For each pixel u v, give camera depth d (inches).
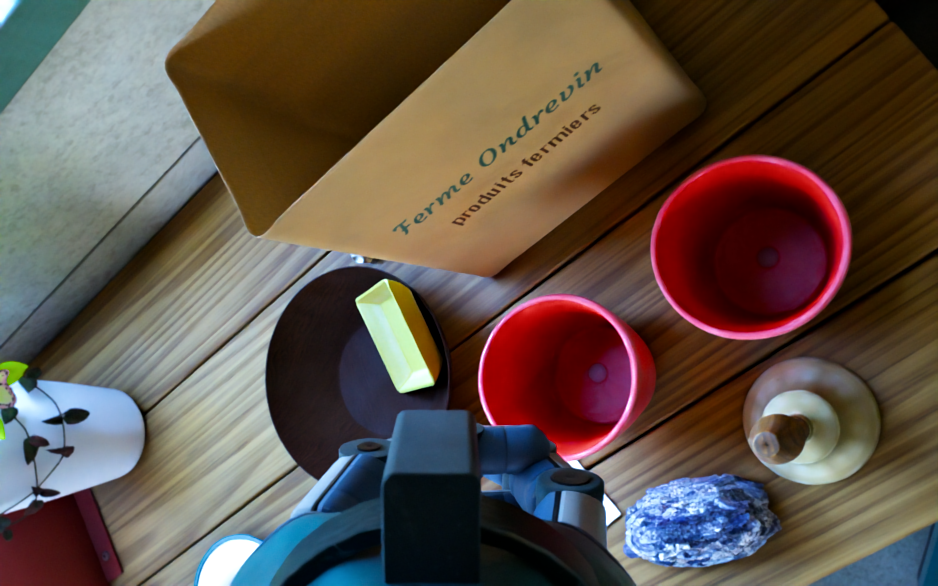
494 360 21.64
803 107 21.41
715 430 22.18
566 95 17.84
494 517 5.28
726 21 22.44
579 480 8.13
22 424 27.13
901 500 20.02
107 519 33.60
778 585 21.28
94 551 33.62
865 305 20.55
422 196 18.56
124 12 23.16
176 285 32.19
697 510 20.75
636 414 20.46
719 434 22.13
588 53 16.79
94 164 27.84
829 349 20.91
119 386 33.55
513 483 8.91
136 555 32.72
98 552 33.55
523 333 22.03
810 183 18.01
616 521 23.40
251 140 19.05
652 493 22.22
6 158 25.64
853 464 20.24
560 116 18.55
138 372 33.04
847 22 20.99
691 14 22.90
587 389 23.60
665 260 19.57
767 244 21.39
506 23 14.48
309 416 27.50
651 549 21.26
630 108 20.04
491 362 21.56
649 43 17.75
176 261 32.24
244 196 17.28
